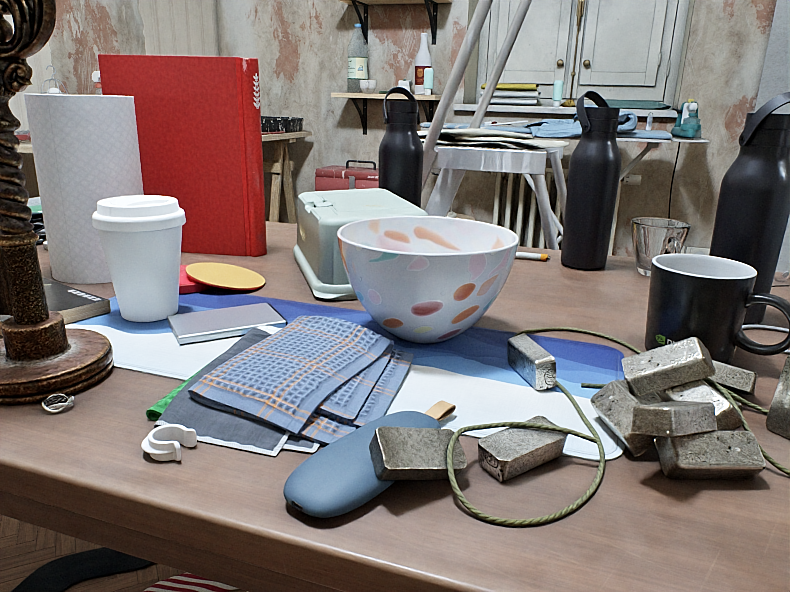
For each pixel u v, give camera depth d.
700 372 0.454
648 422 0.396
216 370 0.488
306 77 3.354
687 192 2.900
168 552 0.477
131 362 0.565
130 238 0.620
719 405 0.433
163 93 0.887
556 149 1.446
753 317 0.699
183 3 3.159
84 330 0.578
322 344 0.542
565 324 0.696
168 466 0.413
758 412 0.507
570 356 0.605
